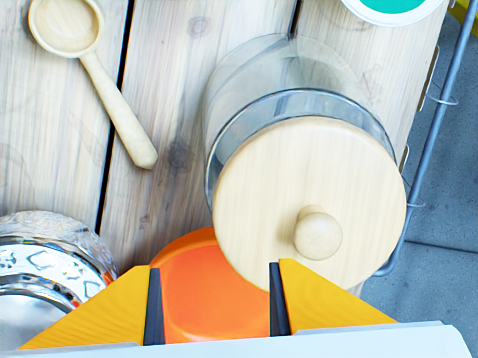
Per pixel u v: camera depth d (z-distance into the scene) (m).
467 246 1.681
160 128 0.563
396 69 0.578
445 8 0.566
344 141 0.418
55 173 0.563
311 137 0.414
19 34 0.519
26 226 0.513
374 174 0.430
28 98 0.538
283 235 0.434
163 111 0.559
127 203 0.583
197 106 0.562
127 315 0.151
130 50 0.537
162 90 0.552
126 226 0.590
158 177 0.579
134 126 0.543
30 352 0.134
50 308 0.598
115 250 0.597
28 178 0.561
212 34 0.542
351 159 0.423
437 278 1.702
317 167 0.421
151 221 0.592
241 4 0.538
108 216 0.584
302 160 0.418
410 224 1.632
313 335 0.123
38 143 0.552
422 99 0.716
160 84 0.550
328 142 0.417
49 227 0.519
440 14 0.567
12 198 0.565
